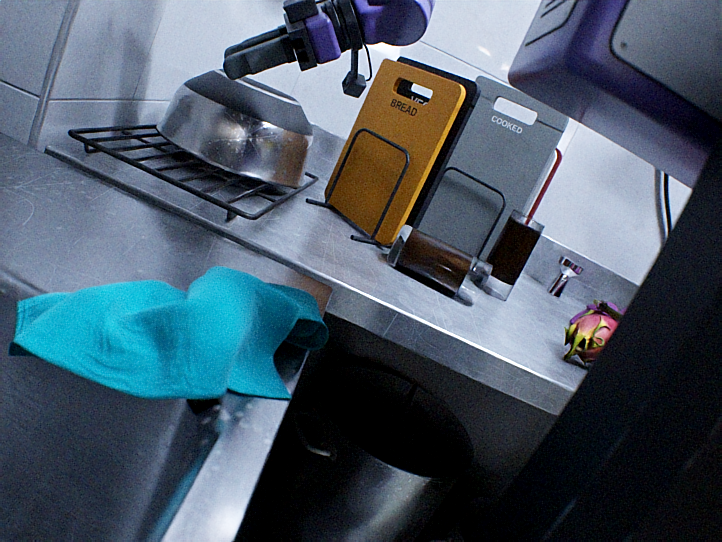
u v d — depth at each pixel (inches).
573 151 44.45
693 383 6.72
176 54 34.60
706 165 7.93
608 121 12.55
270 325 15.15
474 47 42.97
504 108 44.14
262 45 23.14
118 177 24.40
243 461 11.29
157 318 12.69
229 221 25.51
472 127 38.37
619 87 9.47
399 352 51.55
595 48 9.26
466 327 26.30
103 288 13.23
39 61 22.56
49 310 12.45
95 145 24.79
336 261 26.97
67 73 23.79
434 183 31.72
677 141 10.21
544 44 11.64
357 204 34.85
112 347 12.27
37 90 22.97
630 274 46.88
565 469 8.47
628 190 44.78
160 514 9.49
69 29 22.13
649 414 7.13
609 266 46.91
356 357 52.19
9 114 23.43
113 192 22.38
